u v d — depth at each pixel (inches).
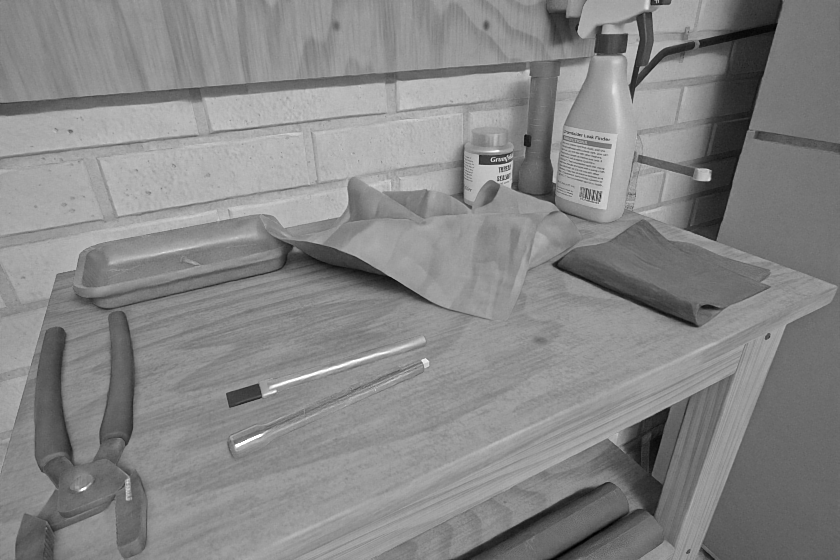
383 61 22.92
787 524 35.17
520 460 13.96
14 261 19.92
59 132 18.92
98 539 9.70
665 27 31.25
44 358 14.23
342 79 23.14
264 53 20.45
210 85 20.00
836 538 32.36
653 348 14.75
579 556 21.61
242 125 21.90
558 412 12.49
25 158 18.89
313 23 20.87
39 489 10.80
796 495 34.07
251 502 10.37
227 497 10.50
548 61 25.23
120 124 19.75
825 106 27.26
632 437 52.28
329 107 23.38
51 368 13.83
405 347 14.72
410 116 25.71
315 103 23.00
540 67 24.74
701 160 38.87
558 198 25.00
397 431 12.05
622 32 20.81
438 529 24.72
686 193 39.38
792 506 34.52
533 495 26.33
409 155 26.39
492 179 25.21
